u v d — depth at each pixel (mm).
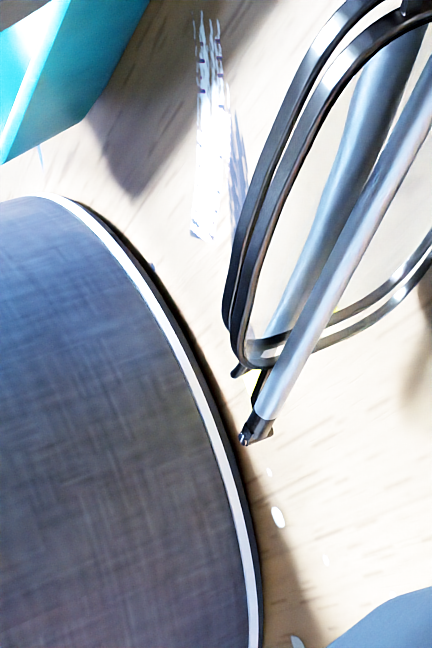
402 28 95
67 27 159
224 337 189
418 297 141
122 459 187
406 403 150
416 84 100
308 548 186
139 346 194
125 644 188
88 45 169
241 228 114
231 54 161
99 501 184
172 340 197
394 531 162
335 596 183
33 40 205
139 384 192
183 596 192
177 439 191
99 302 197
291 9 146
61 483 182
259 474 193
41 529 179
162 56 179
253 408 137
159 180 193
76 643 183
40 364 188
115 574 185
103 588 184
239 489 196
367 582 173
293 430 178
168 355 195
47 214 216
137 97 191
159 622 191
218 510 193
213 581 195
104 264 203
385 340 150
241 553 197
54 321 193
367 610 175
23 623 178
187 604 193
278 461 186
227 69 164
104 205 216
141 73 187
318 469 175
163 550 189
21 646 178
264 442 188
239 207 171
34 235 209
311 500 180
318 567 185
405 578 163
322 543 181
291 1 145
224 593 196
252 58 157
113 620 186
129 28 173
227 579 196
